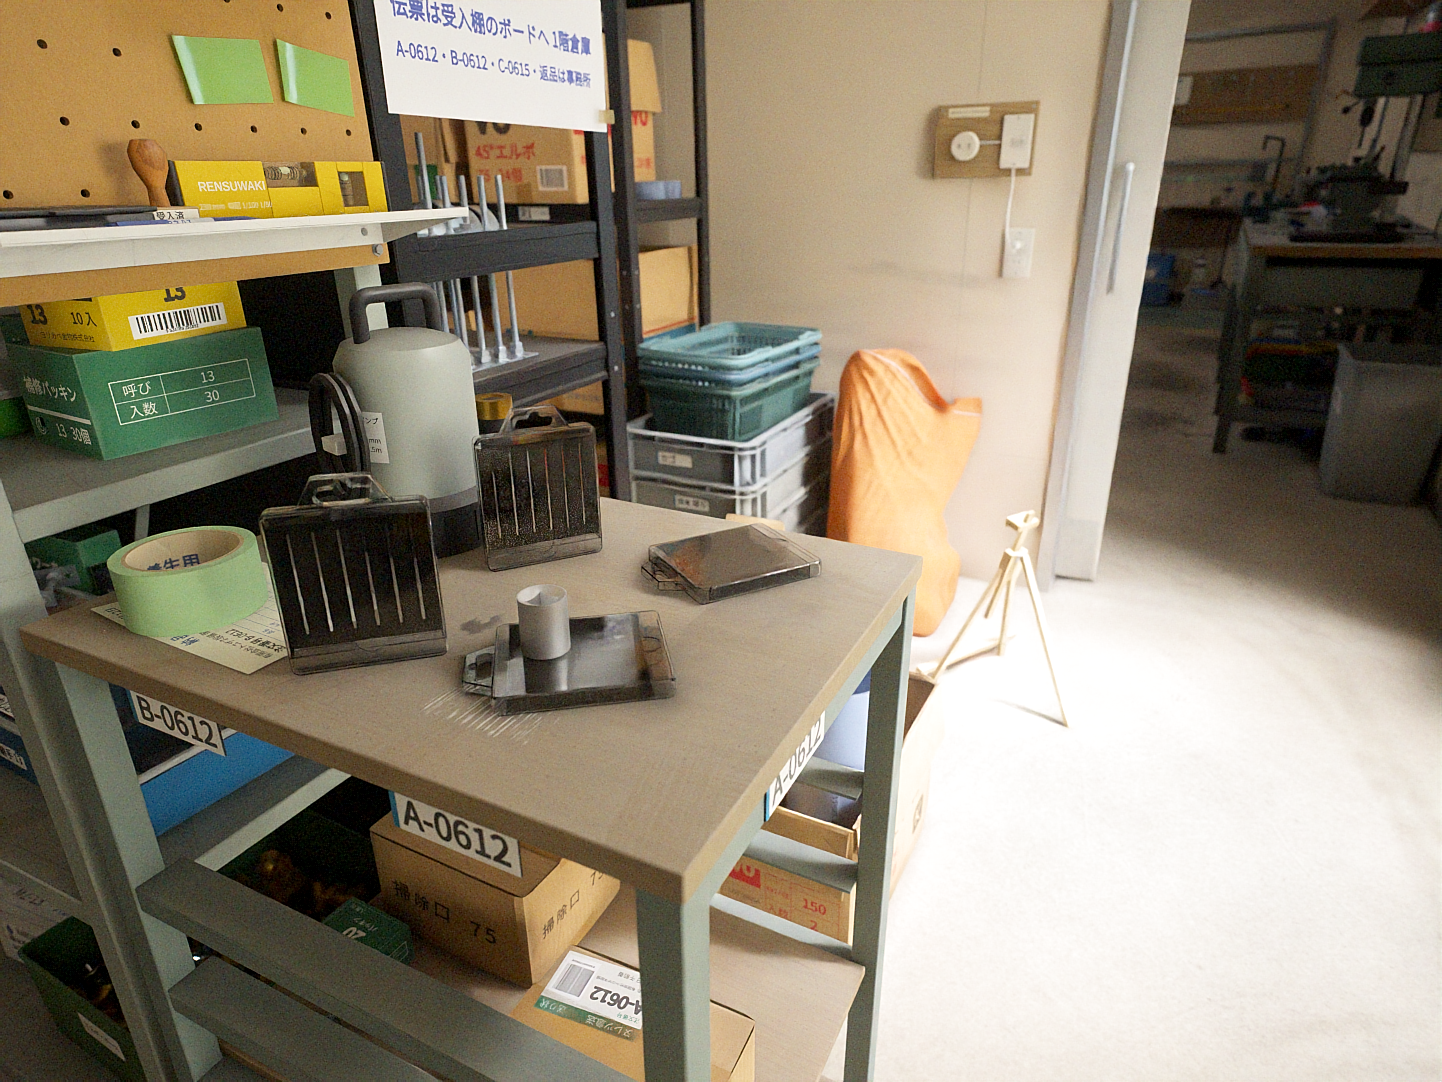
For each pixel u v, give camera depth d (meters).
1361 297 3.520
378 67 0.964
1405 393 3.124
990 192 2.341
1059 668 2.250
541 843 0.496
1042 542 2.594
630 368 2.406
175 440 0.911
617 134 2.187
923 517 2.371
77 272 0.720
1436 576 2.710
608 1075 0.623
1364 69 3.312
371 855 1.371
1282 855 1.641
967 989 1.384
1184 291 7.988
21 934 1.309
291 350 1.185
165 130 0.762
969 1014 1.344
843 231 2.549
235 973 0.849
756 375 2.172
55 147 0.694
